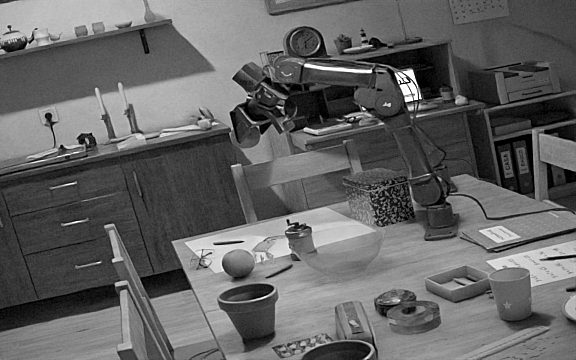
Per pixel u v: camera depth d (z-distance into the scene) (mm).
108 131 4425
